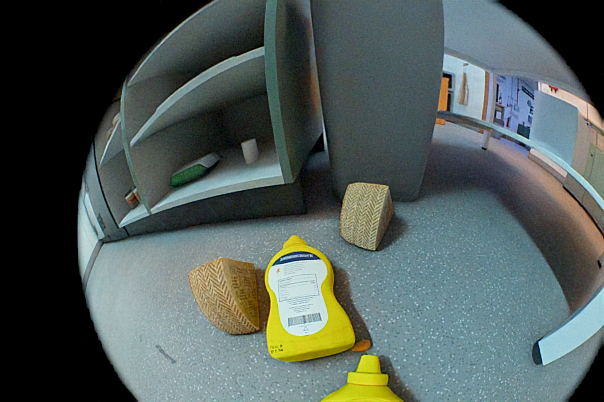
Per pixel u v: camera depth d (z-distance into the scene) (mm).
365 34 147
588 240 236
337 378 151
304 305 172
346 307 224
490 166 717
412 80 213
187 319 179
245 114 598
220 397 101
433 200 421
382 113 264
